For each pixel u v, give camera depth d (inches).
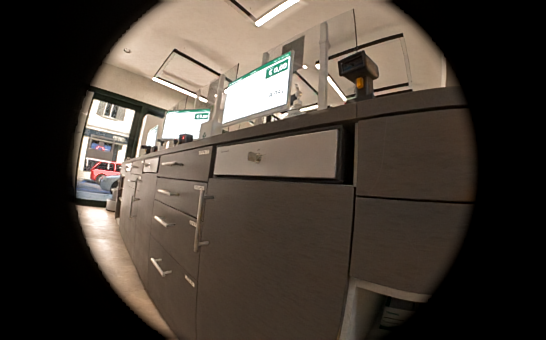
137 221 46.84
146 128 135.39
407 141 9.28
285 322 12.27
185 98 173.15
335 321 10.03
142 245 40.54
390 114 10.22
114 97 125.98
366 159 10.65
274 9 71.86
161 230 31.89
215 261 19.06
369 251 9.68
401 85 115.31
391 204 9.37
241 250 16.59
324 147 12.56
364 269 9.65
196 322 20.20
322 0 70.77
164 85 156.87
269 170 15.72
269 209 15.11
